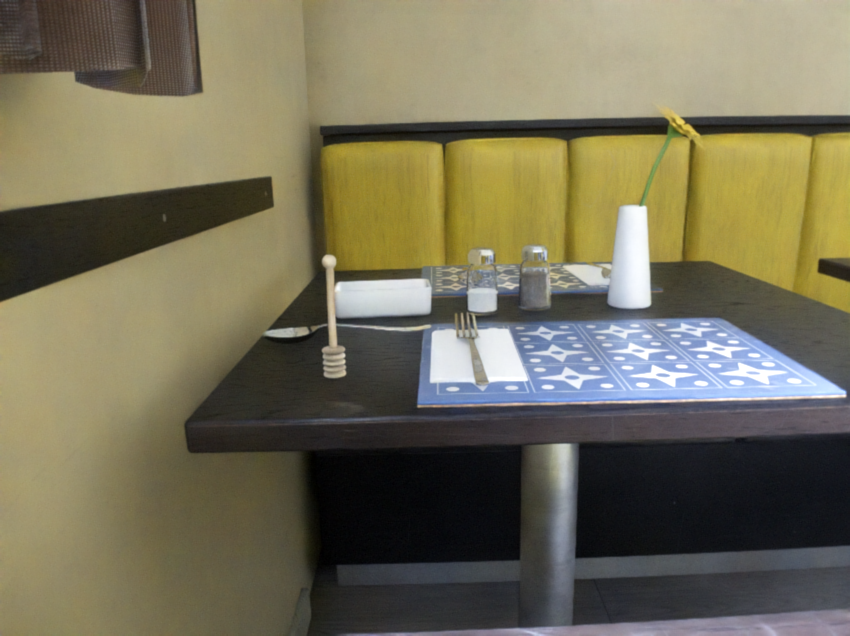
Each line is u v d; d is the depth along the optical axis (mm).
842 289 1617
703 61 1626
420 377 585
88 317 548
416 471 1387
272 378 609
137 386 639
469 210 1554
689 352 632
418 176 1530
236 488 956
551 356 633
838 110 1652
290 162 1416
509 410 516
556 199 1549
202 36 854
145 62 342
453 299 922
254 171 1110
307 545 1481
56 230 478
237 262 997
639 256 821
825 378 562
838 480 1394
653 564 1502
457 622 1382
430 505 1405
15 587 434
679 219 1567
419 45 1618
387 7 1598
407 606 1437
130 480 616
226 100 957
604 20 1604
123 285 615
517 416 511
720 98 1646
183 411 758
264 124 1188
